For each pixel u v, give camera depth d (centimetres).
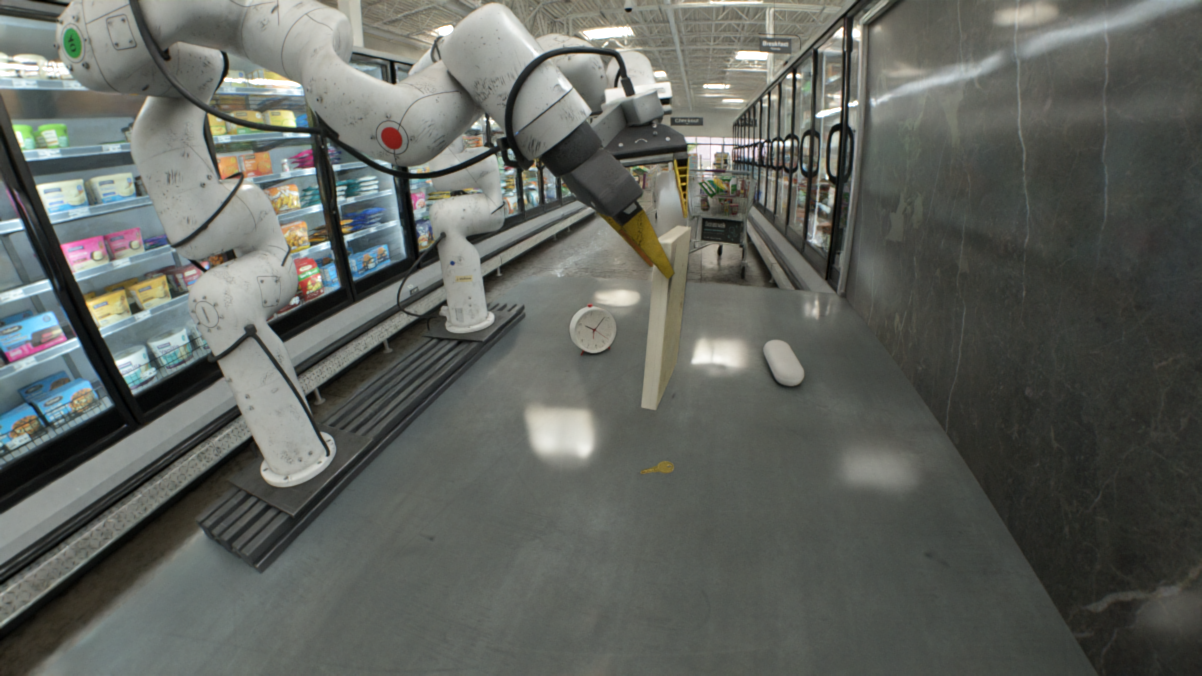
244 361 41.9
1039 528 33.7
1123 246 25.9
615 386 80.4
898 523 44.0
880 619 33.2
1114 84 24.7
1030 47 34.8
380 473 58.6
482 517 51.2
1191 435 18.9
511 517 51.2
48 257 86.9
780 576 40.3
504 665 33.1
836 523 45.9
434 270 344.5
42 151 88.3
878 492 49.4
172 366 154.5
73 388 111.8
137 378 135.8
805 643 32.7
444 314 100.5
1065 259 33.6
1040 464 35.5
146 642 28.9
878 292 94.4
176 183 32.6
